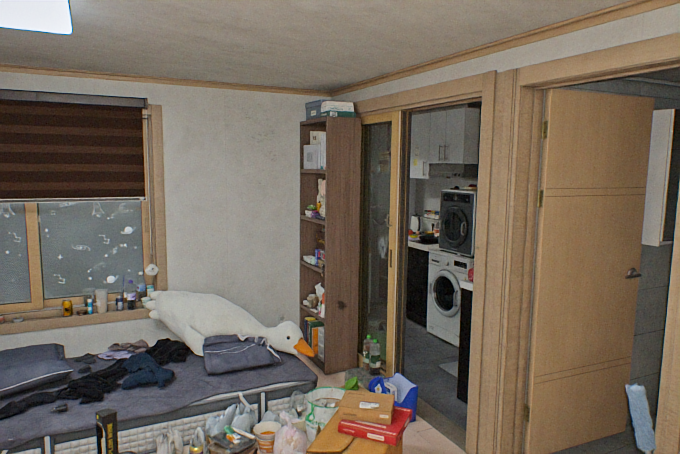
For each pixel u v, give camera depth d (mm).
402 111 3508
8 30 2453
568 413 2822
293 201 4349
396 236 3605
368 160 3904
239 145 4085
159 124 3785
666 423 1880
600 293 2811
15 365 3071
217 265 4123
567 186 2608
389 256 3662
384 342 4205
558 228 2618
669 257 3309
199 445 2465
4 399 2985
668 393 1874
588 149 2638
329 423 2691
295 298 4467
